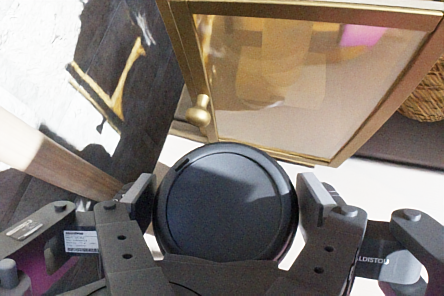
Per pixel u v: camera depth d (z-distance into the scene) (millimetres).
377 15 53
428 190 91
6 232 83
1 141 135
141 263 55
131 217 100
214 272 53
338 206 60
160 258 172
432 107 97
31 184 220
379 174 119
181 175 112
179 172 111
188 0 93
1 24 185
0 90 188
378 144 128
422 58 51
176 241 97
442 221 77
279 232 77
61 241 95
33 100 215
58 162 170
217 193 100
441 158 94
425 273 69
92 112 272
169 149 222
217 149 109
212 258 86
